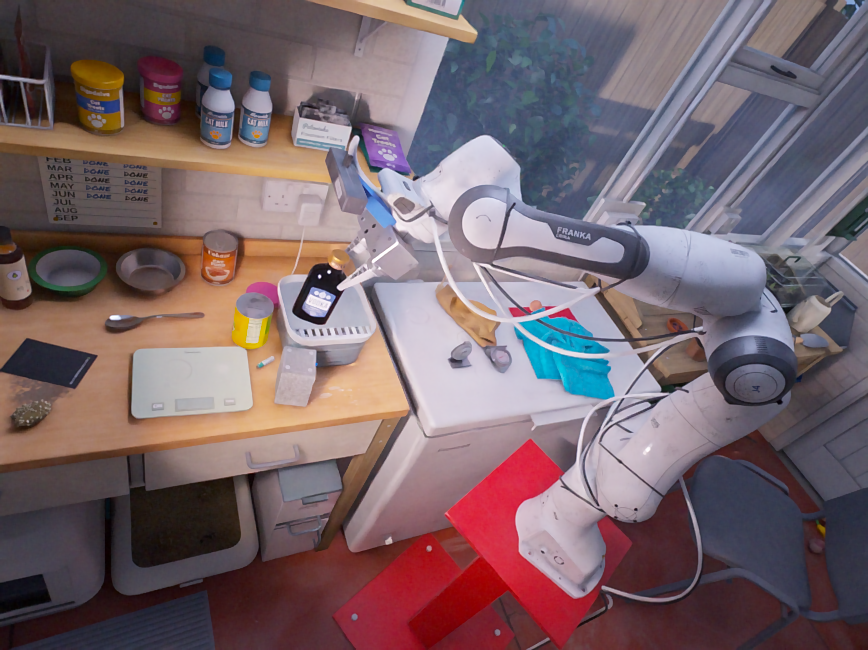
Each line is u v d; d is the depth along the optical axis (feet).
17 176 3.349
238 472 3.819
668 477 2.871
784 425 9.712
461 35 2.960
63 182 3.470
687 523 7.943
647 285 2.286
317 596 5.516
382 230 2.629
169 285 3.767
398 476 4.647
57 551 3.978
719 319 2.443
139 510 5.354
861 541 5.902
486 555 3.633
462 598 4.709
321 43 3.393
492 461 5.148
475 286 5.406
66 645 4.562
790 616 5.637
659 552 7.406
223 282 4.088
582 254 2.196
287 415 3.542
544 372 4.835
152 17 2.966
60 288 3.443
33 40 2.854
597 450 3.355
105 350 3.402
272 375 3.714
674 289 2.282
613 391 5.018
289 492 4.621
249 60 3.317
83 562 4.216
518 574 3.621
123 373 3.339
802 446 9.605
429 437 4.205
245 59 3.304
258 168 3.136
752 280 2.213
